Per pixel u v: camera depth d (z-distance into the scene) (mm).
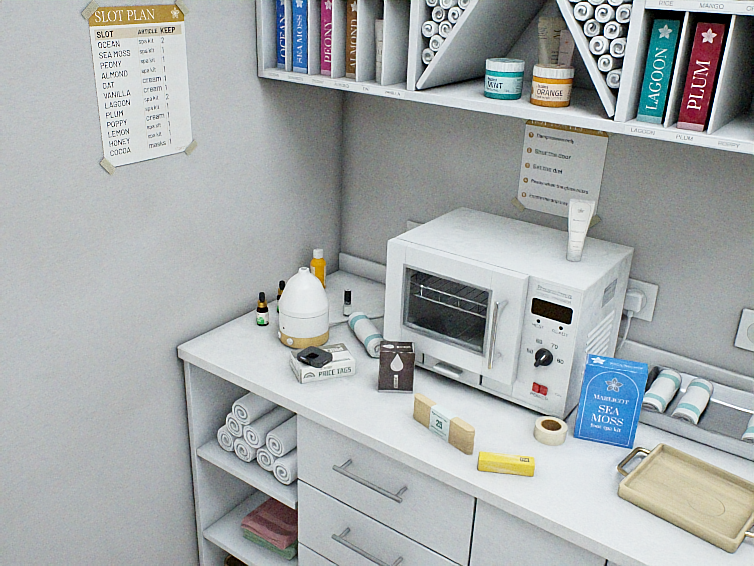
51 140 1278
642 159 1498
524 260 1407
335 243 2036
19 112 1219
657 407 1408
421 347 1517
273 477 1666
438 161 1786
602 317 1437
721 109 1146
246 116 1637
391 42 1435
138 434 1625
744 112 1310
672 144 1455
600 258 1430
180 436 1735
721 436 1336
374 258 2000
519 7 1430
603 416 1338
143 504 1695
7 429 1356
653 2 1113
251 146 1674
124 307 1501
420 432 1373
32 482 1432
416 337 1516
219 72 1542
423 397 1390
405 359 1462
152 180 1475
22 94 1215
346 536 1511
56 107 1269
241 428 1684
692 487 1242
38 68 1225
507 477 1261
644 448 1311
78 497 1534
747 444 1308
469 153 1729
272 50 1620
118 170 1404
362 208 1971
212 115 1557
